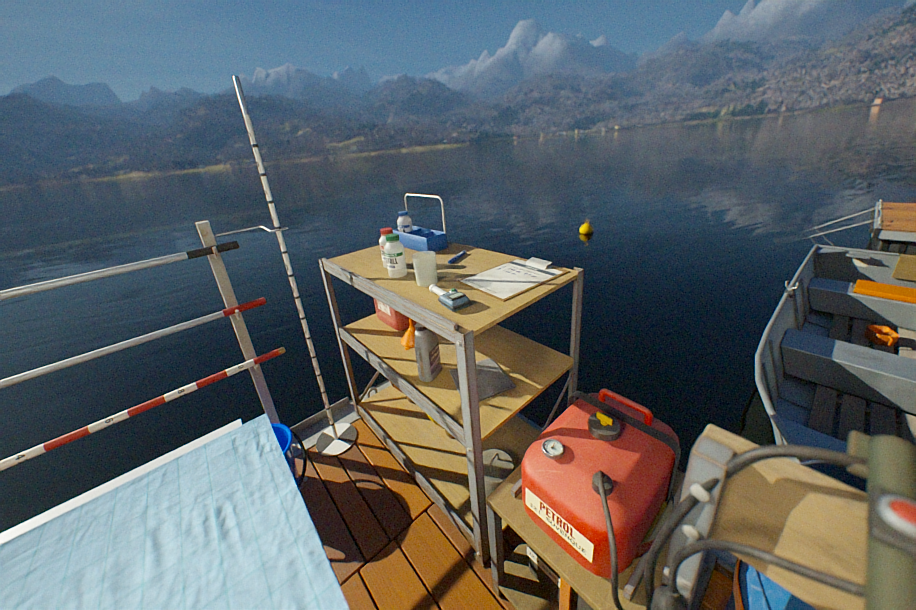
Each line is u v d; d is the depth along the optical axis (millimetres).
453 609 1034
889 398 2187
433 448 1519
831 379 2372
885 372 2172
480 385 1169
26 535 561
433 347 1199
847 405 2227
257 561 493
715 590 1020
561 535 752
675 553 517
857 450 370
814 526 404
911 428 2030
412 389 1159
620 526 667
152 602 457
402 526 1275
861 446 374
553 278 1098
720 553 1106
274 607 440
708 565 1045
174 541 530
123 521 568
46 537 555
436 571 1131
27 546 544
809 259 3413
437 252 1495
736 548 386
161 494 610
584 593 707
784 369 2560
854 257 3539
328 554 1209
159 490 618
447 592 1075
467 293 1056
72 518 582
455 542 1208
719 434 480
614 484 713
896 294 2923
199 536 534
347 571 1154
